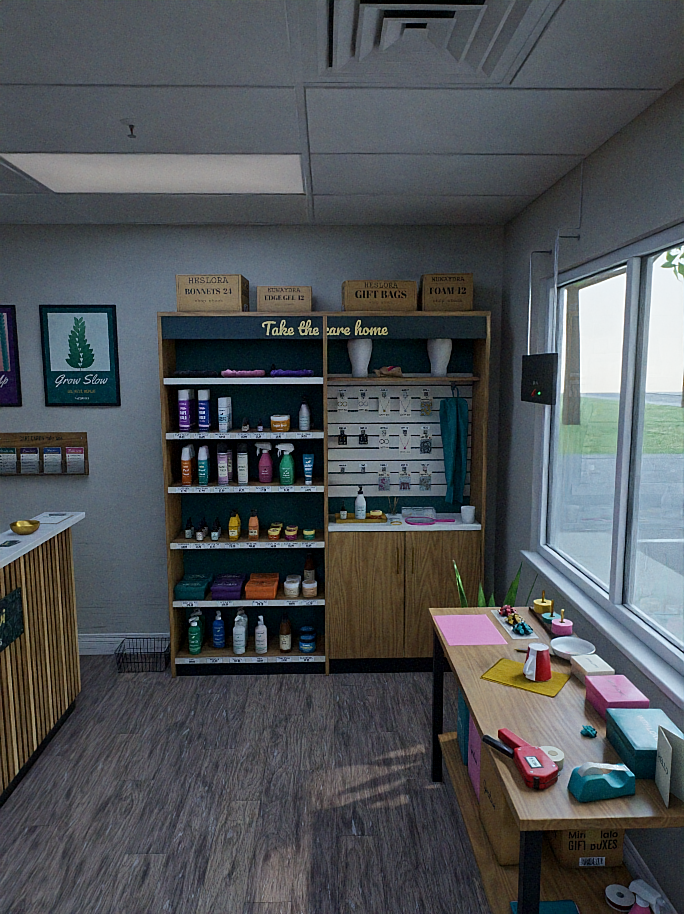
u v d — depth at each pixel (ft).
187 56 5.833
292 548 13.376
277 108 6.993
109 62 5.941
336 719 11.067
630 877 6.645
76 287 12.651
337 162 8.807
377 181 9.695
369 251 12.705
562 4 5.034
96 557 13.380
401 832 8.351
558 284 10.087
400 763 9.820
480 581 12.471
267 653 12.733
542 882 6.584
